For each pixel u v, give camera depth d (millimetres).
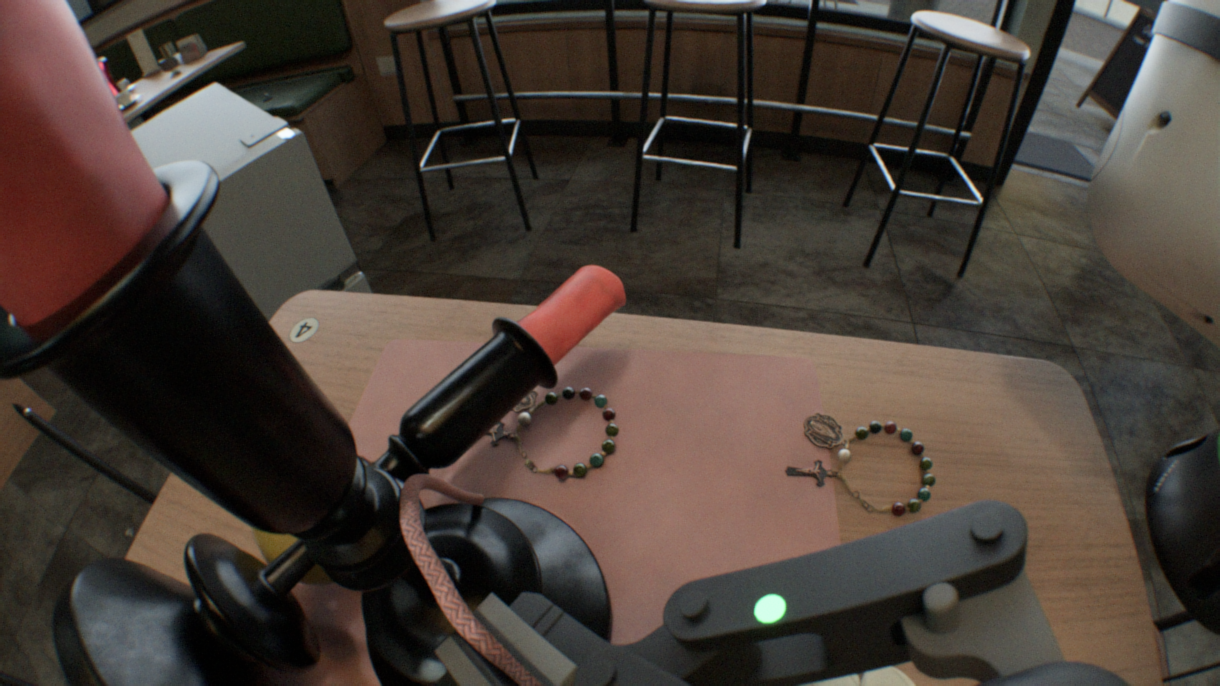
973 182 1871
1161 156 150
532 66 1932
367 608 184
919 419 307
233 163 711
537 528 249
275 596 178
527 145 1797
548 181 1915
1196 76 122
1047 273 1484
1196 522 196
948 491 273
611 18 1662
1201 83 120
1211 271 144
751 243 1607
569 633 90
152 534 267
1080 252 1562
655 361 346
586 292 270
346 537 118
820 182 1849
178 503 284
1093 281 1453
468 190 1914
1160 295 181
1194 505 201
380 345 373
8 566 873
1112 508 247
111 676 107
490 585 184
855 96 1762
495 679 83
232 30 1820
